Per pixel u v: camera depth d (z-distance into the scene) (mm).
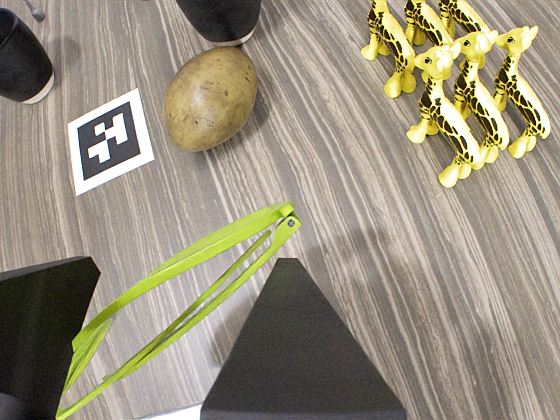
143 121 353
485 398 253
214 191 325
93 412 281
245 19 322
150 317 300
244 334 54
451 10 299
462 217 297
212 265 307
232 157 332
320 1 375
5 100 394
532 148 300
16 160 363
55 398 98
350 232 303
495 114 257
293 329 56
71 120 366
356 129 328
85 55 393
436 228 297
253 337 52
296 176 321
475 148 254
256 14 332
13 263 328
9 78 314
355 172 317
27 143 367
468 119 320
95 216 331
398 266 292
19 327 87
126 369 122
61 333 107
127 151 346
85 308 124
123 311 304
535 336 261
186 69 280
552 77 325
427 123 295
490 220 293
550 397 245
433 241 294
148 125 351
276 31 368
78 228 330
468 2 360
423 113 283
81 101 372
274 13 375
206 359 287
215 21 310
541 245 281
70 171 348
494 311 272
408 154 317
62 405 284
